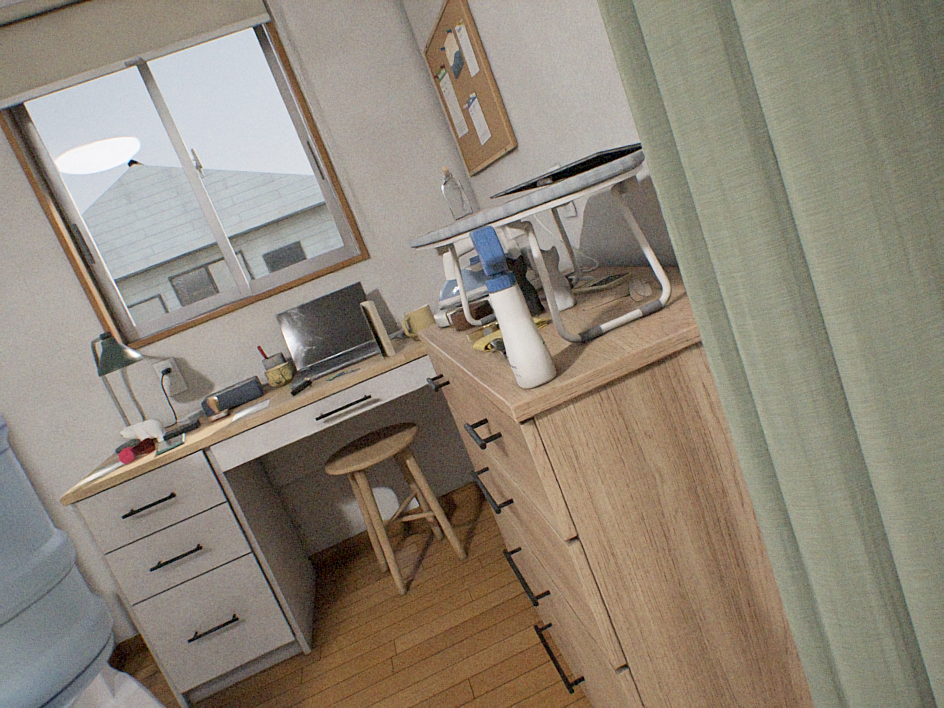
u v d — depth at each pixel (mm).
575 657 1209
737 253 523
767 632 863
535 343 770
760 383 553
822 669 710
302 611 2049
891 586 569
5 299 2157
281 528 2226
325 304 2262
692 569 828
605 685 970
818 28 418
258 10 2180
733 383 638
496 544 2155
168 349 2276
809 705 891
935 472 477
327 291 2361
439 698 1553
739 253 522
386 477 2487
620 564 807
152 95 2251
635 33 566
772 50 426
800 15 417
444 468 2529
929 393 464
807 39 420
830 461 548
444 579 2066
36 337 2189
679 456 806
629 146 967
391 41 2304
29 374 2198
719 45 481
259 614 1893
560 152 1495
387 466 2482
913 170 437
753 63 435
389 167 2354
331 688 1747
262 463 2341
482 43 1690
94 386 2243
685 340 780
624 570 809
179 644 1857
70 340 2211
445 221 2417
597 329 888
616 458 789
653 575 818
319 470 2432
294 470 2367
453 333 1376
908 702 593
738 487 828
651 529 810
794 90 429
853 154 433
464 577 2032
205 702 1908
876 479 492
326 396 1869
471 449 1532
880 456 483
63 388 2224
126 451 1869
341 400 1868
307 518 2445
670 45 494
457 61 1911
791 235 509
